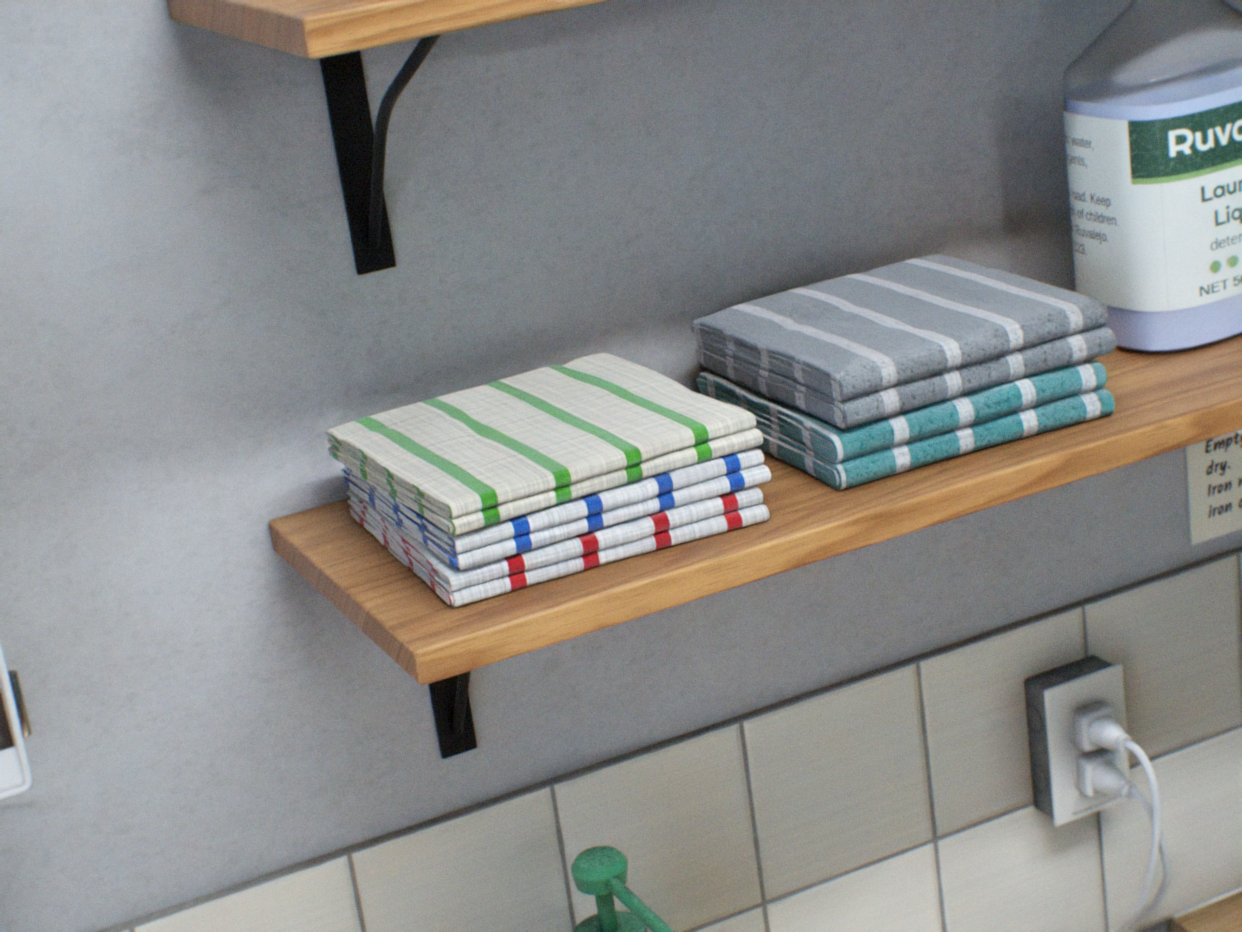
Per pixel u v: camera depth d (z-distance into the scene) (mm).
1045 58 1651
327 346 1467
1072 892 1841
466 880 1595
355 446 1388
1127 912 1872
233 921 1525
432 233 1480
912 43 1600
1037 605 1767
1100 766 1755
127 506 1435
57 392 1399
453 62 1459
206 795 1505
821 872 1727
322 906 1551
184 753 1491
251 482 1467
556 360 1540
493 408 1417
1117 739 1722
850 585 1687
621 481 1312
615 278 1544
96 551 1434
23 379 1388
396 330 1485
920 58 1606
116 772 1474
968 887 1793
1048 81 1657
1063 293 1459
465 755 1582
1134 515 1787
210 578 1471
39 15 1342
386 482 1349
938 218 1644
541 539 1298
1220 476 1812
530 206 1505
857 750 1714
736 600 1647
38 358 1389
